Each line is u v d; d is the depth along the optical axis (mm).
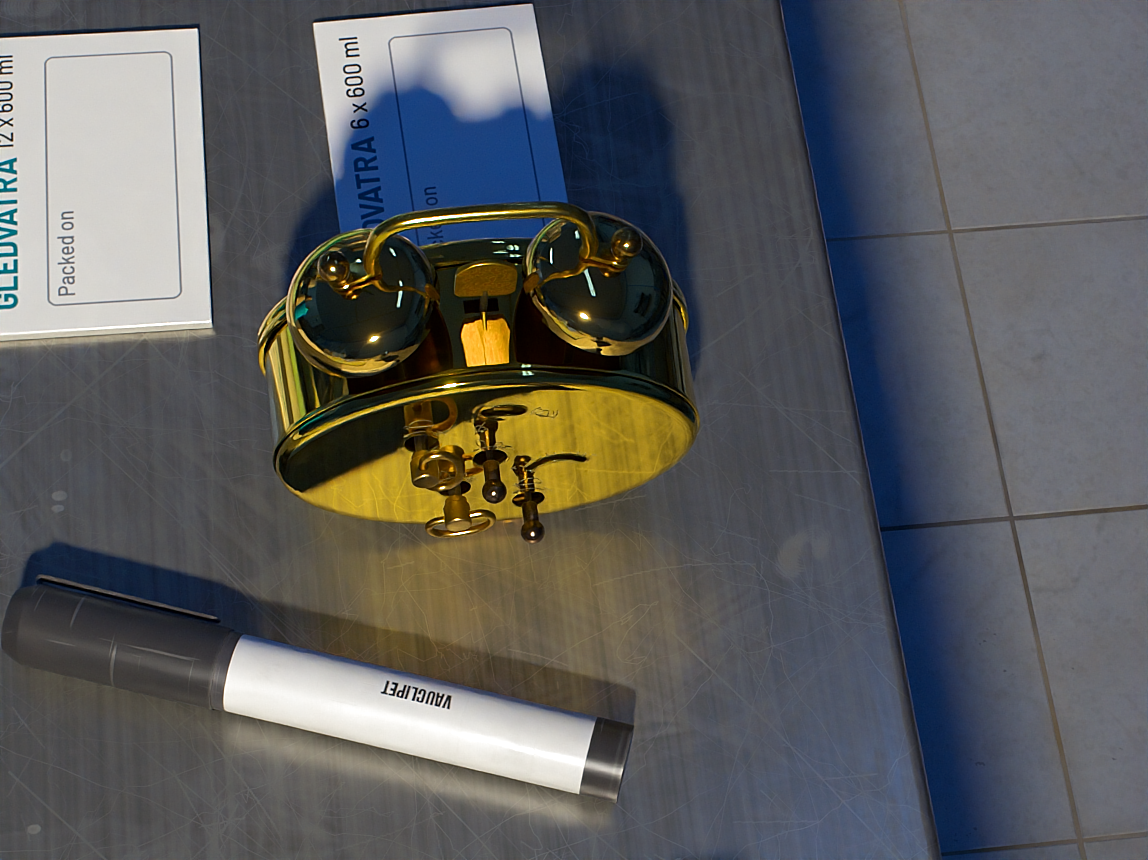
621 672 541
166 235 578
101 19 606
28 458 554
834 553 557
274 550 548
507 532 554
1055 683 1432
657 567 552
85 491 551
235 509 552
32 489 550
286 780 525
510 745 515
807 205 597
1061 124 1604
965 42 1627
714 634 546
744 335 580
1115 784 1408
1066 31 1636
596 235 481
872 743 537
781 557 555
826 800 531
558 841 523
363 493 527
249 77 602
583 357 499
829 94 1602
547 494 539
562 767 515
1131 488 1491
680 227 591
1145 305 1548
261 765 526
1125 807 1402
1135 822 1399
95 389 562
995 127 1599
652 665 542
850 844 527
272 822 521
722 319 581
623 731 518
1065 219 1572
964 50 1624
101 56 598
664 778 531
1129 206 1579
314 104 600
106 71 596
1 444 555
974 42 1627
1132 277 1556
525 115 599
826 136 1587
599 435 518
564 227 491
